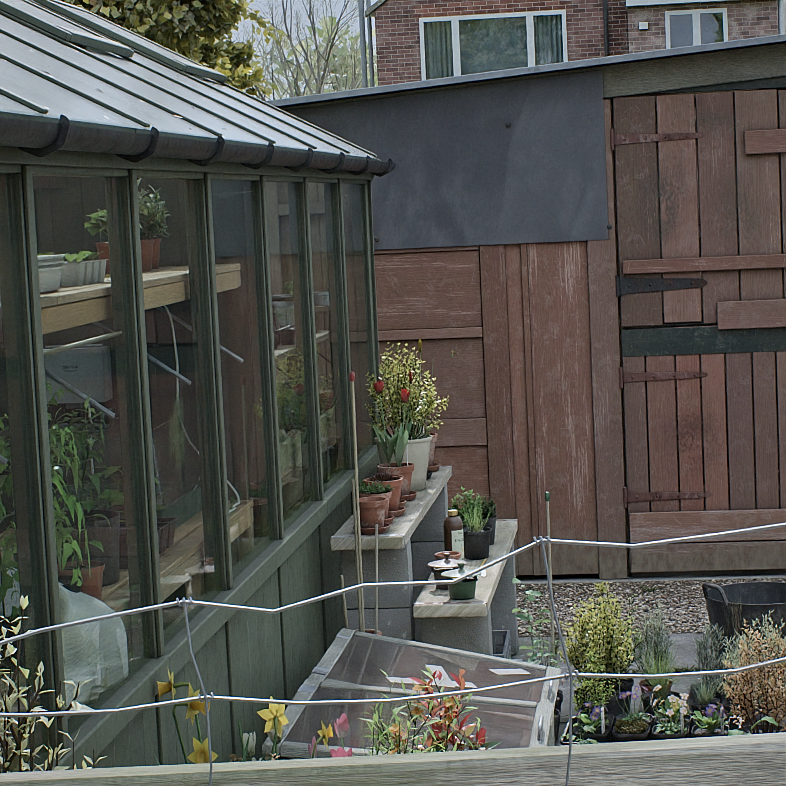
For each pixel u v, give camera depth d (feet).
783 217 28.036
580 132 28.216
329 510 20.776
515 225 28.467
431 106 28.443
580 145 28.237
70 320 12.586
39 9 20.315
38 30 18.098
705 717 19.536
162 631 13.715
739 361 28.319
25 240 11.057
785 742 5.438
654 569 28.703
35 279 11.118
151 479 13.562
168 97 17.544
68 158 11.763
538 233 28.435
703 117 28.031
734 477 28.495
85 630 12.206
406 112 28.495
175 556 14.430
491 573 21.464
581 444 28.722
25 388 11.127
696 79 27.977
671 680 22.776
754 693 18.608
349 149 23.763
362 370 25.145
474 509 22.246
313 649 20.084
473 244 28.567
